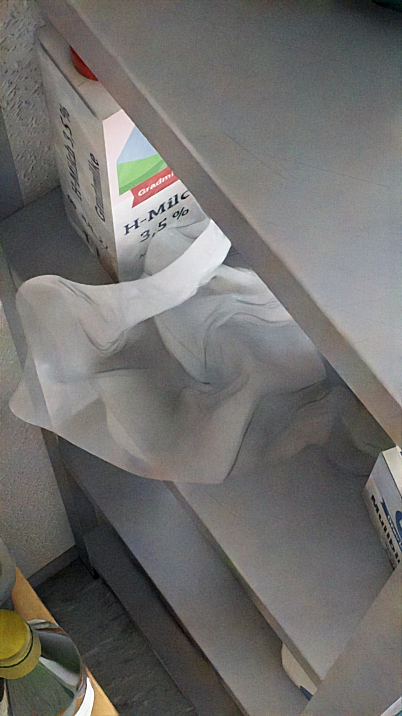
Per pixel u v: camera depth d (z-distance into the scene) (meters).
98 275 0.891
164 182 0.792
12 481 1.374
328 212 0.433
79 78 0.700
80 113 0.719
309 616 0.812
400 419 0.418
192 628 1.232
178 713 1.718
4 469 1.329
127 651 1.744
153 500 1.275
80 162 0.778
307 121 0.445
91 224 0.846
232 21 0.458
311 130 0.444
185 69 0.451
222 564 1.254
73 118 0.737
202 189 0.453
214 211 0.455
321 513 0.835
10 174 0.865
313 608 0.814
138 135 0.727
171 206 0.825
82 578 1.777
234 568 0.830
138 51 0.453
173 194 0.813
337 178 0.437
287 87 0.449
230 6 0.460
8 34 0.756
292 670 1.167
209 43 0.455
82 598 1.768
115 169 0.742
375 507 0.808
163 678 1.733
